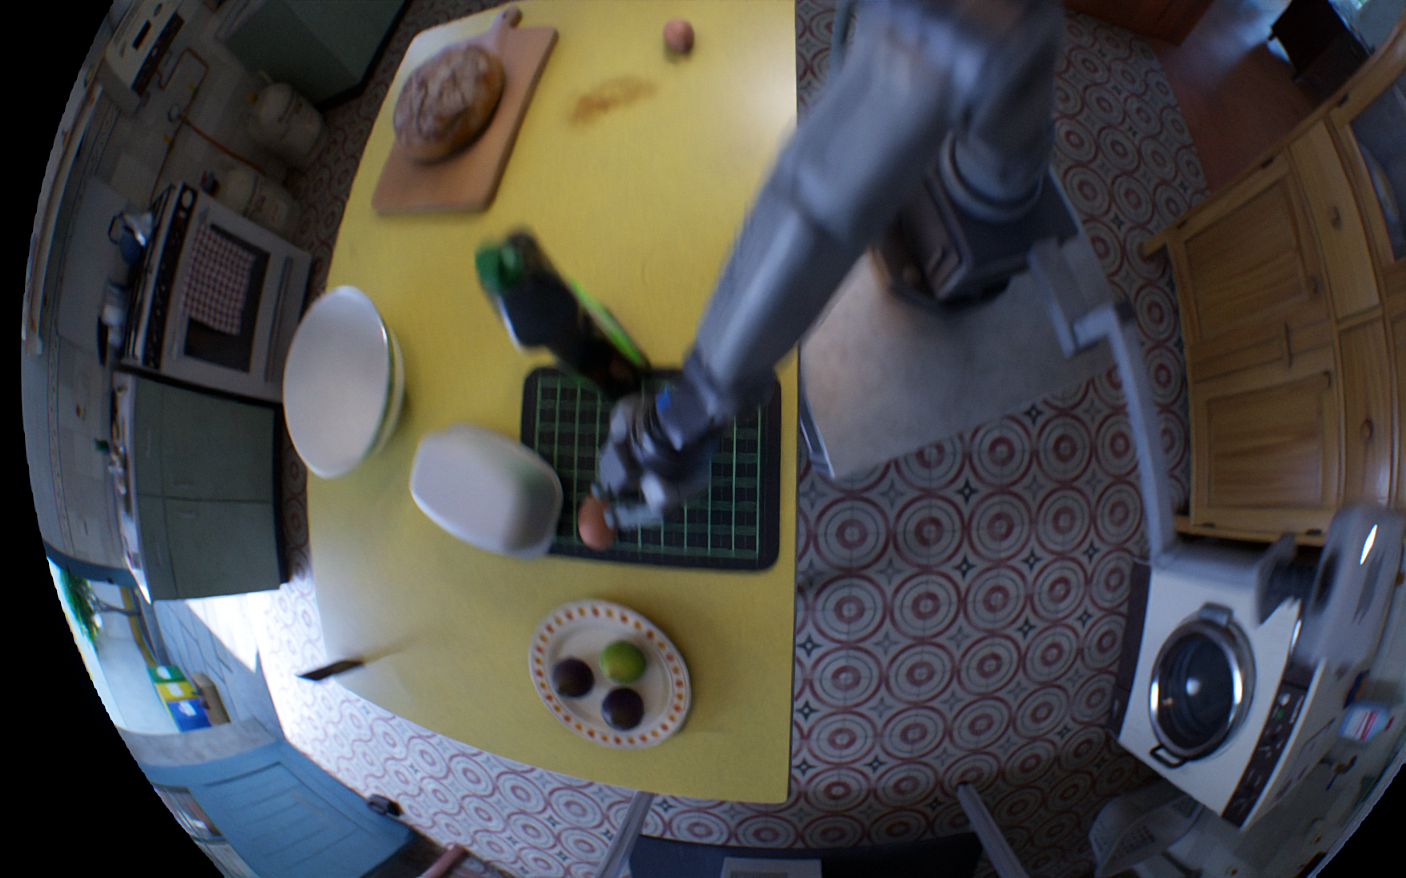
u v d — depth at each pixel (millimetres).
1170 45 1543
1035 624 1185
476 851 1036
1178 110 1470
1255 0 1713
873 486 1274
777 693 500
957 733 1134
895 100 156
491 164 604
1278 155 677
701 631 516
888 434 715
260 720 1076
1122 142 1438
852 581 1233
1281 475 730
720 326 266
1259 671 542
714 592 524
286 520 1290
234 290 967
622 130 627
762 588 523
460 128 573
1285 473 717
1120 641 1152
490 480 469
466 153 611
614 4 678
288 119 1287
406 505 548
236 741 737
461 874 865
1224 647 660
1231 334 950
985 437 1285
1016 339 732
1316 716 309
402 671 504
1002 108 158
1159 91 1486
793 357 566
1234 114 1475
